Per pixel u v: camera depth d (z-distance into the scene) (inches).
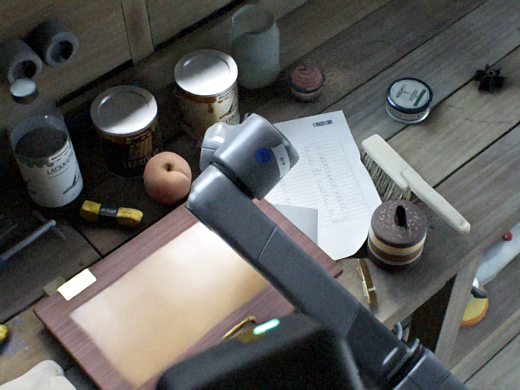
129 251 53.99
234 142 40.70
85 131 61.35
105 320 51.17
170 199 56.42
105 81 60.65
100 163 59.93
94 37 57.79
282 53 66.25
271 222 40.13
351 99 63.51
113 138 55.97
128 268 53.27
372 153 57.58
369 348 39.16
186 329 50.81
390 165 56.83
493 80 63.20
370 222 53.81
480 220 57.23
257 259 39.88
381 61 65.77
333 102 63.40
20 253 55.64
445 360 75.03
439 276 54.79
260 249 39.94
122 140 56.01
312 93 62.39
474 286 77.59
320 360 15.94
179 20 62.26
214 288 52.42
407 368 38.91
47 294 53.05
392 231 53.05
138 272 53.08
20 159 53.24
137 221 56.28
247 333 17.45
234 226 40.10
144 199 58.14
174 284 52.58
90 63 58.97
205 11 63.54
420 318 69.86
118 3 57.40
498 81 63.77
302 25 68.05
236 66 59.03
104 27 57.85
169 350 50.03
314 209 54.54
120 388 48.72
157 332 50.70
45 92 57.85
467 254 55.87
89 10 56.11
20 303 53.53
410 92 62.02
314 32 67.60
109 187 58.72
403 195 58.08
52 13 54.29
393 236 52.83
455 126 62.00
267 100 63.43
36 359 51.37
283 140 40.56
